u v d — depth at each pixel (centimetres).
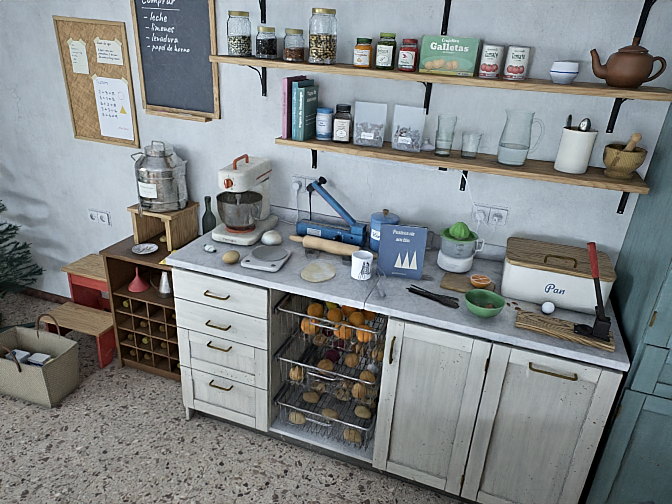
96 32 243.8
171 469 216.9
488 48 176.3
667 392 158.3
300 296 230.1
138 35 236.2
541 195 203.4
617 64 163.4
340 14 203.4
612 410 171.1
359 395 205.7
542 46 183.9
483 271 207.9
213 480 212.8
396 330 181.0
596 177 177.5
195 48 229.3
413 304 179.3
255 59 199.2
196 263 199.3
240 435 236.2
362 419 233.8
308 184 235.8
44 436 230.4
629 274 182.1
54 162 286.6
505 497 193.9
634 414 164.6
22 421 238.0
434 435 194.4
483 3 185.1
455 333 174.1
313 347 256.2
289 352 230.4
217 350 217.2
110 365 277.7
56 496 203.0
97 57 248.6
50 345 259.4
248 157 220.1
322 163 230.7
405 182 220.6
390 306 177.1
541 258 184.5
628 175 176.8
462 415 185.3
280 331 214.4
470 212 215.5
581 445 173.2
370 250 220.9
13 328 259.9
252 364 213.2
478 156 198.4
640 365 157.7
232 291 200.4
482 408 181.1
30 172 295.8
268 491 209.3
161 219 267.7
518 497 191.8
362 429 228.0
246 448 229.3
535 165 189.5
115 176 275.5
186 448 227.6
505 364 171.2
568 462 178.5
